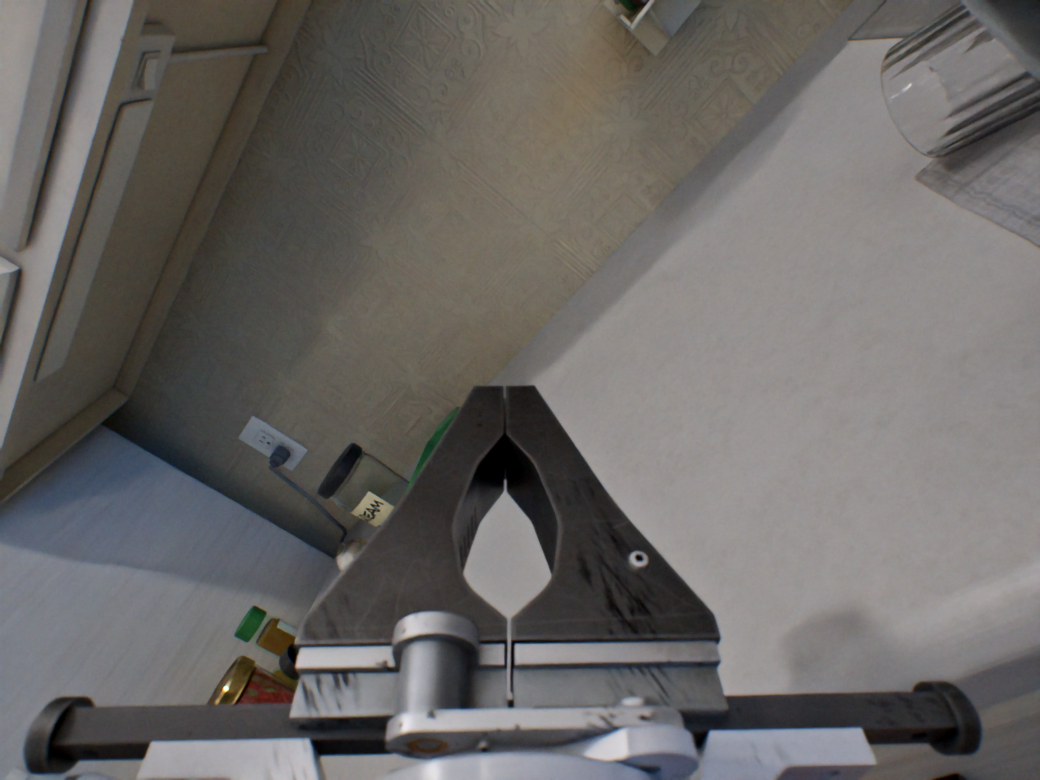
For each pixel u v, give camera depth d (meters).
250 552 1.026
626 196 0.731
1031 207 0.251
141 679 0.811
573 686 0.109
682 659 0.111
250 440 1.043
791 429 0.293
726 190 0.567
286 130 0.740
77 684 0.764
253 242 0.833
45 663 0.757
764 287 0.398
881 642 0.197
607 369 0.542
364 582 0.122
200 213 0.811
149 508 0.964
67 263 0.554
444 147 0.727
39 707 0.727
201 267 0.867
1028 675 0.179
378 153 0.741
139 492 0.971
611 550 0.129
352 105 0.713
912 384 0.249
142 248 0.760
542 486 0.144
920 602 0.193
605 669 0.112
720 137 0.680
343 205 0.785
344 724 0.108
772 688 0.219
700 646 0.113
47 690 0.741
